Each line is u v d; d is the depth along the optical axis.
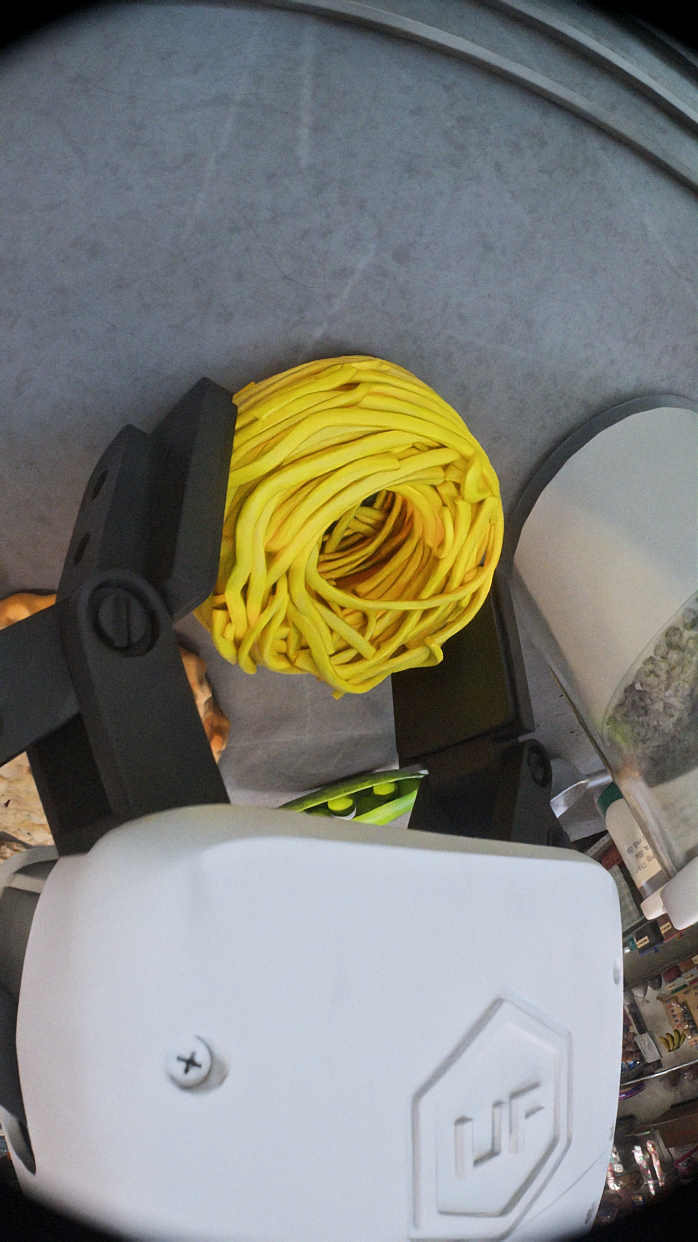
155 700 0.064
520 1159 0.051
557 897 0.078
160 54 0.057
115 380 0.098
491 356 0.117
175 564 0.071
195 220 0.082
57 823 0.071
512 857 0.074
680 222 0.099
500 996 0.062
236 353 0.102
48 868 0.075
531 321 0.112
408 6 0.058
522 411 0.129
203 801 0.063
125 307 0.089
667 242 0.103
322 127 0.075
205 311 0.095
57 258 0.078
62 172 0.068
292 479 0.088
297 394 0.090
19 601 0.118
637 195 0.093
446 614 0.127
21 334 0.085
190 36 0.056
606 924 0.088
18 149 0.061
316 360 0.100
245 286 0.093
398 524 0.131
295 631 0.112
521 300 0.108
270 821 0.053
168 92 0.063
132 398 0.102
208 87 0.064
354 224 0.090
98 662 0.061
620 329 0.118
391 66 0.068
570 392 0.128
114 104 0.062
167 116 0.066
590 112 0.073
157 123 0.067
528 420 0.131
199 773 0.064
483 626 0.129
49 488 0.108
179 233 0.083
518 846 0.081
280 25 0.058
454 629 0.124
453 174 0.086
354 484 0.093
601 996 0.078
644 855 0.276
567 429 0.136
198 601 0.077
